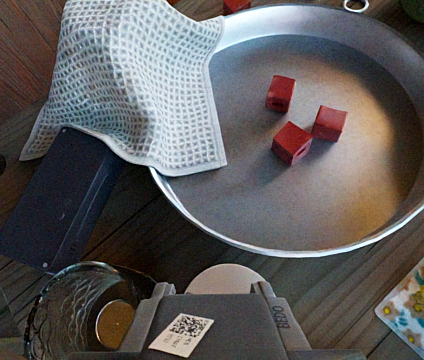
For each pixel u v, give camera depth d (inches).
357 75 13.71
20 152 15.04
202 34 13.45
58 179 12.13
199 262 11.44
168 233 12.10
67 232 11.10
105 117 14.03
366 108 12.93
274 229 11.40
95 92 13.41
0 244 11.32
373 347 9.50
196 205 12.29
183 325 2.84
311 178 12.01
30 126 15.67
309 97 13.61
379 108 12.84
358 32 13.79
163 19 12.26
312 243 10.98
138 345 4.55
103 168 12.25
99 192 12.31
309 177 12.04
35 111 16.06
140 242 12.13
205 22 13.48
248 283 7.80
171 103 13.95
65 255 11.28
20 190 14.08
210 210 12.11
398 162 11.73
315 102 13.45
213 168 12.80
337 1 16.01
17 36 48.67
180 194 12.60
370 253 10.64
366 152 12.10
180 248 11.78
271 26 15.20
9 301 11.95
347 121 12.81
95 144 12.57
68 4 12.42
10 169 14.69
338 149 12.35
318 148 12.50
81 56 12.36
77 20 11.83
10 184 14.32
